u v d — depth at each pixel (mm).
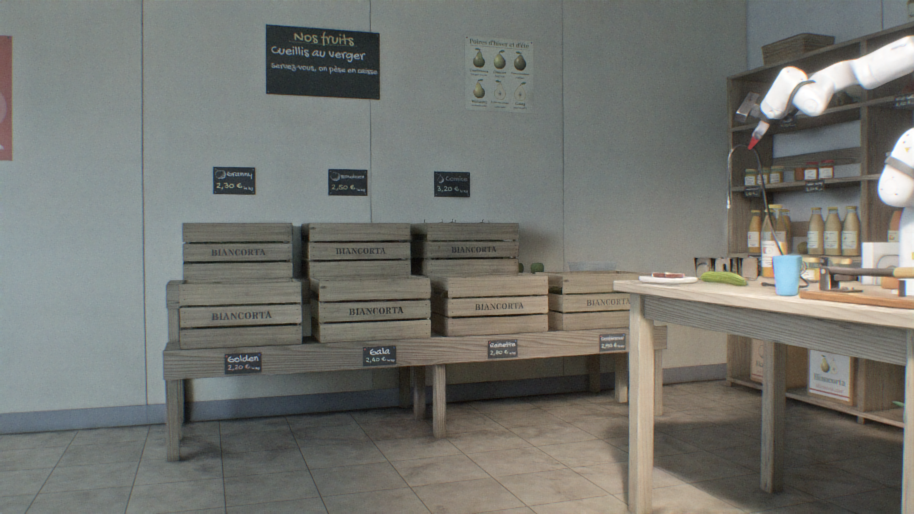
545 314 3591
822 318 1718
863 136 3550
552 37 4335
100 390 3592
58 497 2604
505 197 4262
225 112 3755
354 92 3959
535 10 4297
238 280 3418
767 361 2645
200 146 3720
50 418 3515
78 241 3546
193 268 3386
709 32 4692
